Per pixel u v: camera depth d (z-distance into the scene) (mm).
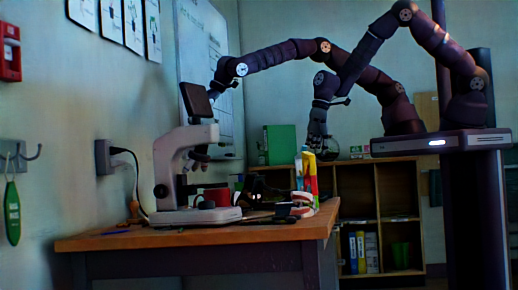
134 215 2293
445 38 2515
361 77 2806
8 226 1606
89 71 2320
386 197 5467
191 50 3809
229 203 2193
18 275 1734
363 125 5526
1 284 1646
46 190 1931
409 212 5443
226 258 1827
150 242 1816
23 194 1794
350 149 5394
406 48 5499
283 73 5611
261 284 2864
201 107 2049
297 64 5599
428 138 2603
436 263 5433
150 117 2995
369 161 5099
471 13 5445
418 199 5067
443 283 5130
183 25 3660
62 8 2128
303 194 2122
